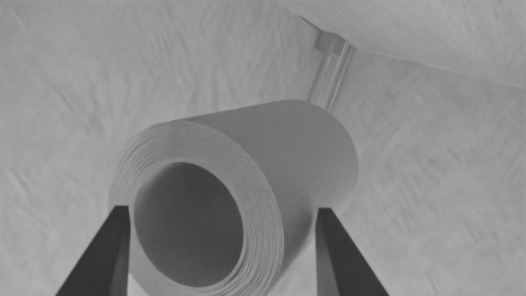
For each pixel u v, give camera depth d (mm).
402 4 579
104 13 567
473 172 780
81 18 549
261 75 823
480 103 788
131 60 615
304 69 916
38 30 514
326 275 167
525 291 702
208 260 202
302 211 177
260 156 165
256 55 797
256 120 193
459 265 772
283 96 894
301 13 826
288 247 165
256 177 159
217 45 726
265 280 165
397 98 879
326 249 168
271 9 788
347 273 157
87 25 557
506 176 749
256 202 161
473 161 782
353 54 948
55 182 589
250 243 165
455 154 801
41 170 571
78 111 583
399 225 845
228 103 786
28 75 522
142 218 189
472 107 794
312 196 188
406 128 864
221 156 164
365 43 877
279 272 163
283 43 842
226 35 735
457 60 746
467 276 761
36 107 543
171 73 680
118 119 629
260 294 167
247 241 166
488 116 778
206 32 699
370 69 922
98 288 144
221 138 163
